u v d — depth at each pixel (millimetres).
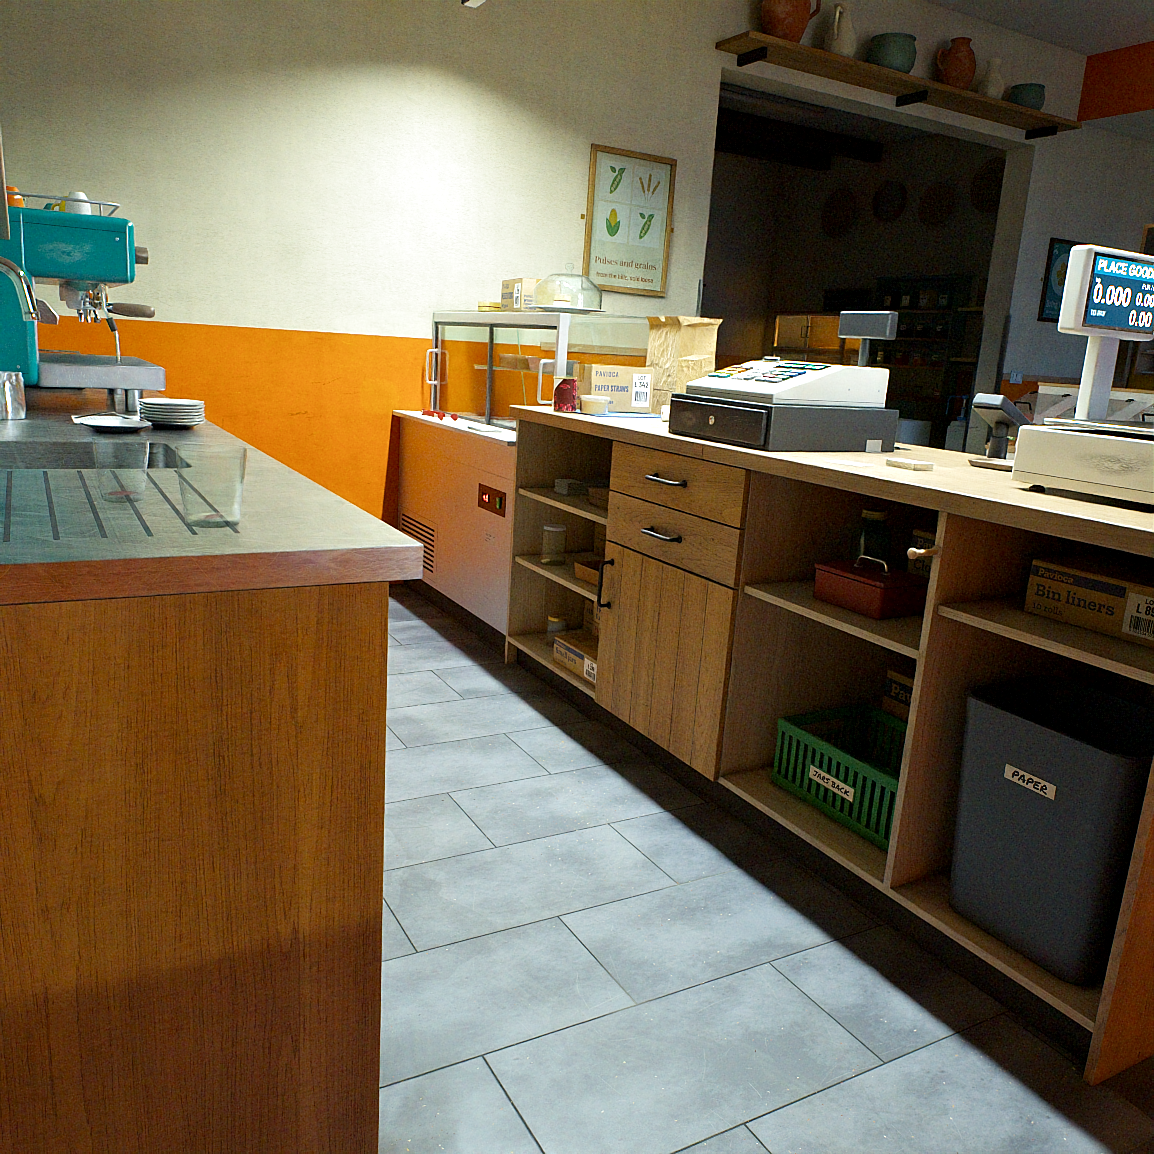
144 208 3671
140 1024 1060
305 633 1049
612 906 2022
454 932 1897
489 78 4193
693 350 3215
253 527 1125
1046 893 1694
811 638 2472
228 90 3716
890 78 4970
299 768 1082
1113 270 1771
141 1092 1078
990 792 1777
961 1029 1711
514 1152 1389
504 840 2261
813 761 2553
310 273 4019
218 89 3699
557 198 4473
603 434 2761
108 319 2329
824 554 2426
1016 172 6026
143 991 1053
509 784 2549
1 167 1014
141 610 961
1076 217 6230
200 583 983
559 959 1835
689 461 2432
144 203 3667
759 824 2365
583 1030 1648
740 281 9893
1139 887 1511
